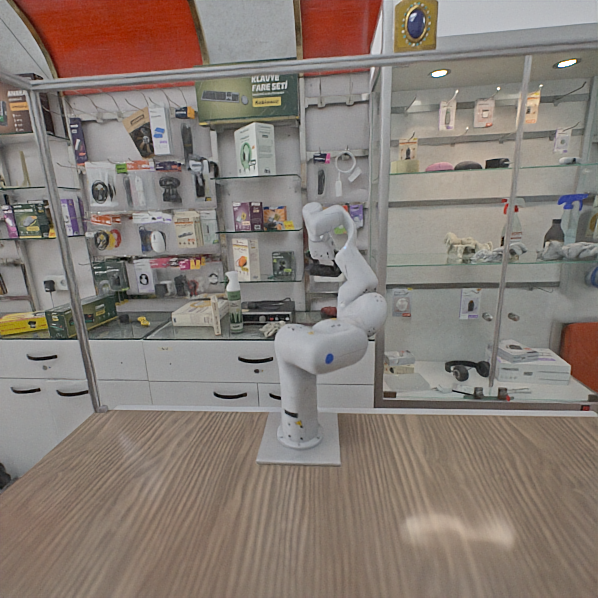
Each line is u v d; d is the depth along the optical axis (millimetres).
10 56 1646
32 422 1622
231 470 796
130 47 1510
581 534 611
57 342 1496
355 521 654
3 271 1920
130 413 1043
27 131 1599
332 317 1655
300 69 770
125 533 648
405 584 542
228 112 1500
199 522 665
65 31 1479
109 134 1671
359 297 1017
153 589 549
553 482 726
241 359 1404
